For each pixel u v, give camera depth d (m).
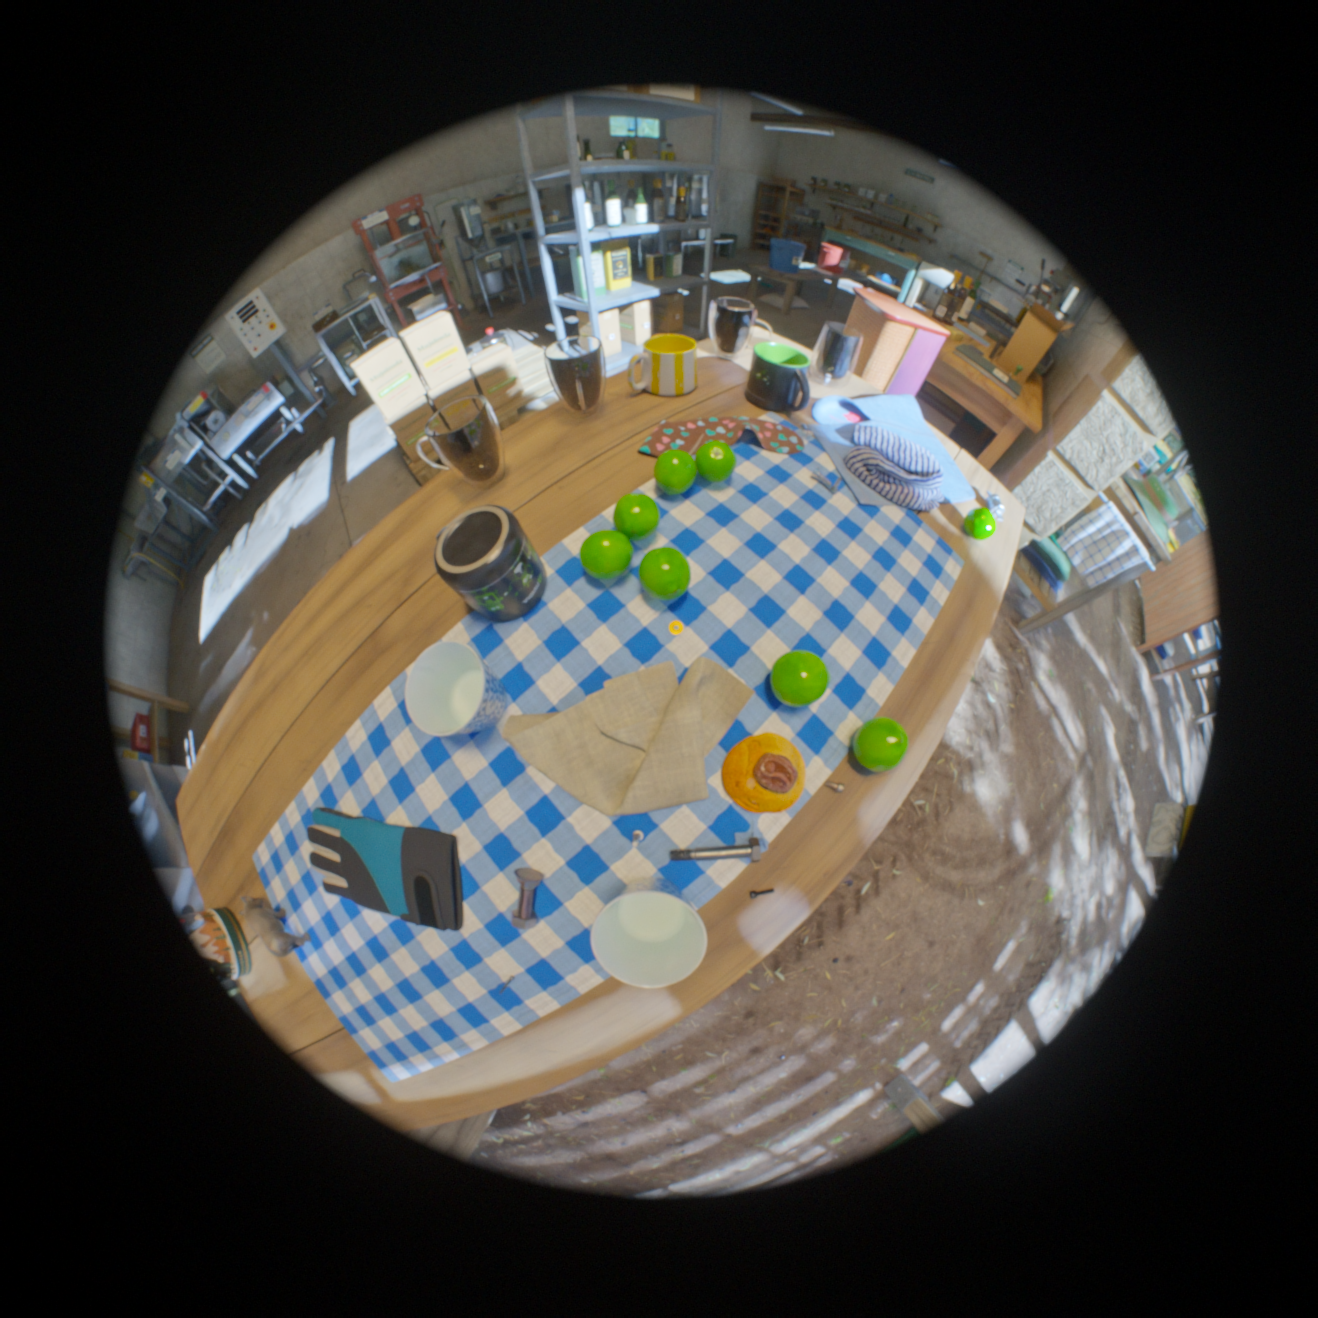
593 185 1.767
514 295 2.787
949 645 0.332
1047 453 0.528
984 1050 0.459
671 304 1.612
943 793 0.971
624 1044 0.194
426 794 0.281
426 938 0.225
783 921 0.243
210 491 1.489
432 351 1.016
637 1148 0.440
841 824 0.273
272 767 0.277
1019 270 1.489
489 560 0.264
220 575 1.418
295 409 2.012
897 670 0.322
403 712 0.310
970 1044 0.502
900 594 0.354
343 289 1.383
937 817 0.941
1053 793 0.907
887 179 1.622
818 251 3.410
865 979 0.741
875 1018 0.665
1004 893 0.784
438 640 0.339
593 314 1.312
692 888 0.256
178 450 0.883
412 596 0.360
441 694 0.293
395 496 1.493
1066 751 0.966
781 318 2.288
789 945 0.822
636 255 2.894
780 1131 0.457
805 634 0.336
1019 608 1.236
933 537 0.386
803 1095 0.542
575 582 0.359
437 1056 0.164
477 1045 0.180
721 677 0.320
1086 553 0.666
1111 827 0.768
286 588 1.319
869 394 0.515
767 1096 0.558
